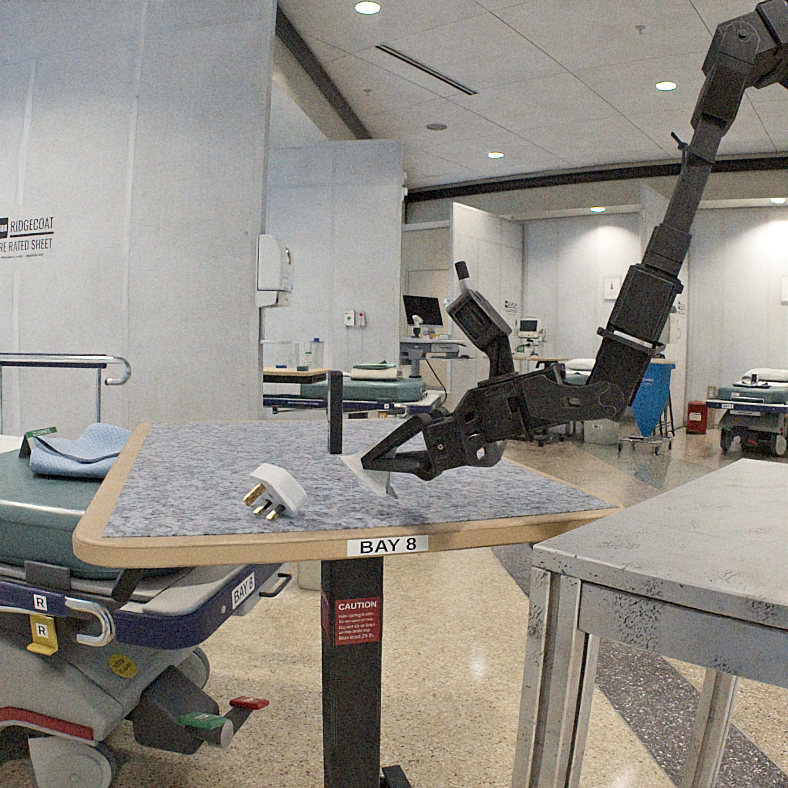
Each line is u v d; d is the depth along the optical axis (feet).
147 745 4.263
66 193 8.673
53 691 3.819
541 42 15.351
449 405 26.593
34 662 3.881
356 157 18.254
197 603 3.417
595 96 18.870
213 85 8.213
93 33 8.463
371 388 14.710
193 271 8.419
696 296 26.224
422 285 35.280
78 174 8.624
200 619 3.371
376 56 16.735
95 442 5.095
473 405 1.748
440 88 19.050
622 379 1.612
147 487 2.234
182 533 1.728
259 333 8.339
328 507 2.063
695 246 26.105
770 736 4.929
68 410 8.878
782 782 4.255
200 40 8.201
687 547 1.429
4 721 3.837
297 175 18.566
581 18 13.808
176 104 8.315
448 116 21.684
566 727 1.430
